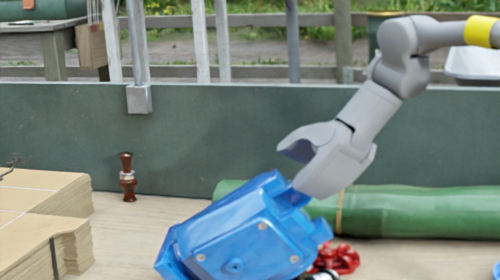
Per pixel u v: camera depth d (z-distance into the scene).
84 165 1.668
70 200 1.446
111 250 1.323
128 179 1.559
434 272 1.073
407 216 1.170
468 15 3.342
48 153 1.705
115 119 1.593
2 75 4.827
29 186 1.450
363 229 1.209
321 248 1.229
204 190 1.542
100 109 1.603
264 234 0.972
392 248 1.188
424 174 1.301
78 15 3.310
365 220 1.202
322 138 1.002
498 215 1.106
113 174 1.639
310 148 1.065
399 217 1.175
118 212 1.523
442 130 1.261
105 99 1.589
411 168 1.311
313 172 0.989
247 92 1.430
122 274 1.215
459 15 3.365
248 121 1.447
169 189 1.582
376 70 0.987
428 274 1.069
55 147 1.691
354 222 1.214
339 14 3.603
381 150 1.331
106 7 3.023
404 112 1.287
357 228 1.216
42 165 1.724
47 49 3.106
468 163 1.252
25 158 1.742
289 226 0.983
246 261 0.992
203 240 1.039
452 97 1.234
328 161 0.984
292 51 2.964
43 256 1.165
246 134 1.458
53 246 1.187
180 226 1.108
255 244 0.980
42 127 1.691
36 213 1.333
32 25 3.090
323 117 1.369
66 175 1.504
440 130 1.263
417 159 1.300
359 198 1.219
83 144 1.652
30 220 1.255
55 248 1.197
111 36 3.054
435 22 0.909
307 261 1.036
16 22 3.200
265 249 0.978
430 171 1.293
